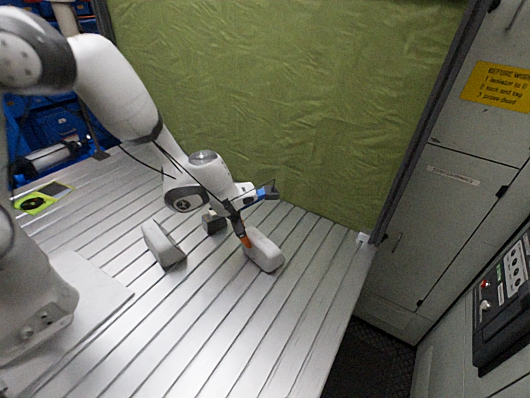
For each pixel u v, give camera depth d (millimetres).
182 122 1268
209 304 811
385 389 1366
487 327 811
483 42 721
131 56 1205
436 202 1000
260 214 1122
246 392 649
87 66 469
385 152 878
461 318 1085
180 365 681
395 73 753
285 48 865
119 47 1219
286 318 796
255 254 897
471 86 778
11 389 606
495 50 718
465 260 1065
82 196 1122
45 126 2274
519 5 636
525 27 671
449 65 654
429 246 1106
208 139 1239
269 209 1150
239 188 789
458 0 620
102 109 514
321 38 800
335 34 776
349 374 1404
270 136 1065
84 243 938
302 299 846
